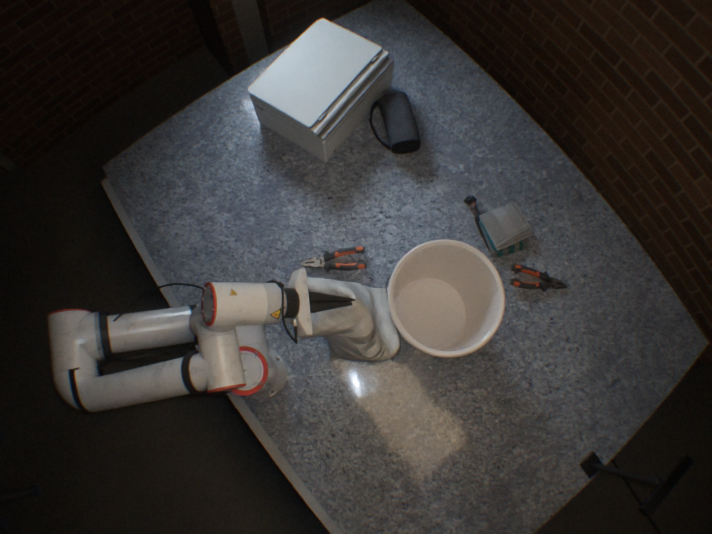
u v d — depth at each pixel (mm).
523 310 1305
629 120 1496
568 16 1430
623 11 1205
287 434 1218
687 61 1113
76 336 914
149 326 1004
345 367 1265
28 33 1669
